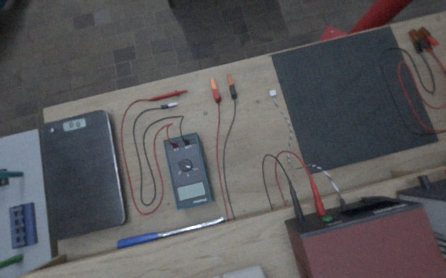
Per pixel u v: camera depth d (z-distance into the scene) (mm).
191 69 1533
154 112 590
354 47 605
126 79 1530
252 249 340
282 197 544
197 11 1609
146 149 573
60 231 514
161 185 556
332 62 599
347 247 262
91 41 1586
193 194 508
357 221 265
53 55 1573
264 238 343
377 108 575
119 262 341
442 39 608
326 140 563
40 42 1593
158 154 570
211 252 341
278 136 571
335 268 258
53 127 555
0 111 1509
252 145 569
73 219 518
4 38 1605
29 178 566
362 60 598
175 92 579
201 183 512
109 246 534
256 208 542
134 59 1557
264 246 341
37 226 546
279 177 554
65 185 532
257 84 597
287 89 588
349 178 550
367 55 600
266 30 1572
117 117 589
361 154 555
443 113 573
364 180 548
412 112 571
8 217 551
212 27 1585
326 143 562
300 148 561
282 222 346
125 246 508
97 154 543
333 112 575
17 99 1522
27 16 1633
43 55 1577
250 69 605
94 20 1616
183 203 507
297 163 559
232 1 1618
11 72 1557
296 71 597
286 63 601
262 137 572
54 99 1516
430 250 259
